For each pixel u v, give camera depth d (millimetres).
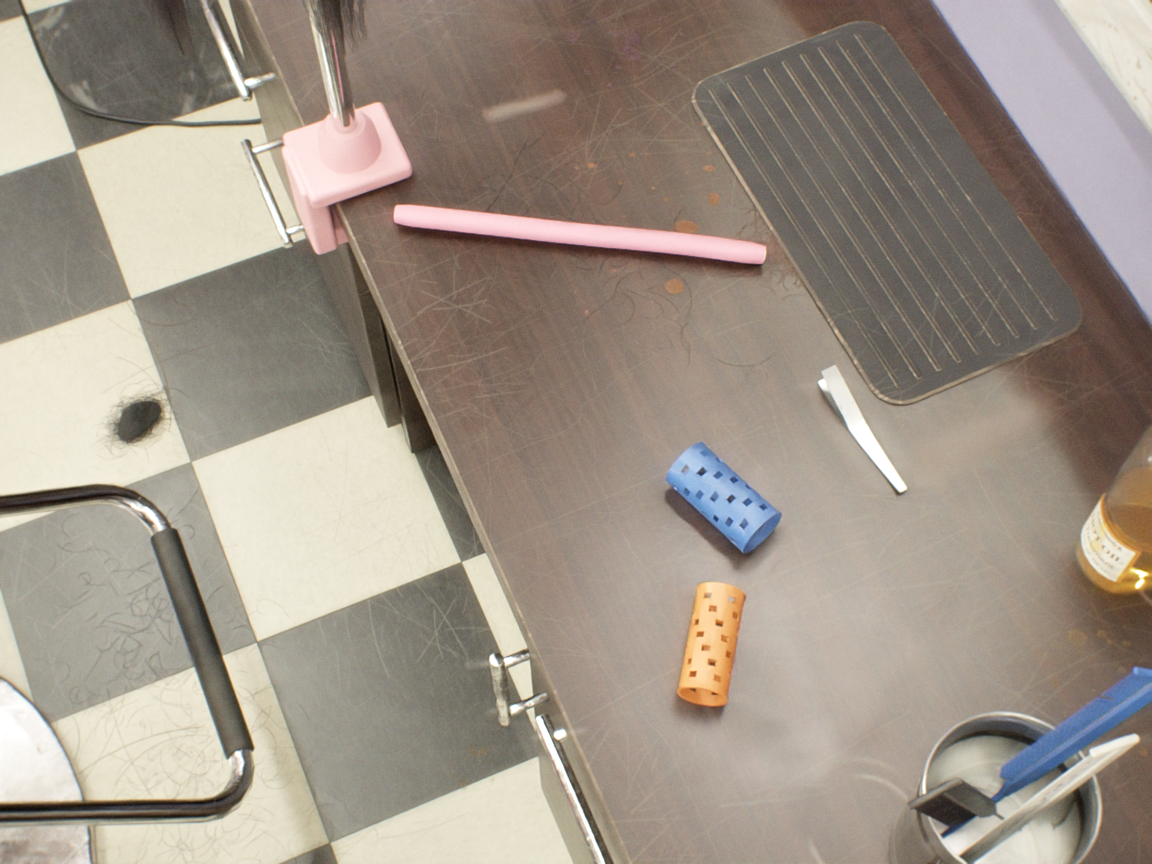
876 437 1071
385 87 1198
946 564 1032
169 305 2076
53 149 2183
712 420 1078
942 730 986
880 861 952
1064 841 893
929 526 1044
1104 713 821
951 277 1120
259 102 1940
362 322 1720
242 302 2078
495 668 1247
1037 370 1092
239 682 1859
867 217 1142
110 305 2077
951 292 1115
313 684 1857
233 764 1538
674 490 1056
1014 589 1025
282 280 2092
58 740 1817
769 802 967
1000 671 1001
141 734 1834
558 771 1083
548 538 1042
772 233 1139
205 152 2179
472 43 1215
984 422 1076
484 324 1111
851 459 1065
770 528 1038
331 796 1801
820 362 1096
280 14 1229
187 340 2054
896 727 987
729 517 1046
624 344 1103
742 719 989
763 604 1021
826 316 1110
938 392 1085
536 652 1009
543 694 1358
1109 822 961
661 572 1031
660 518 1047
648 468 1063
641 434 1073
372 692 1853
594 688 998
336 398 2017
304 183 1147
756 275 1126
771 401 1083
